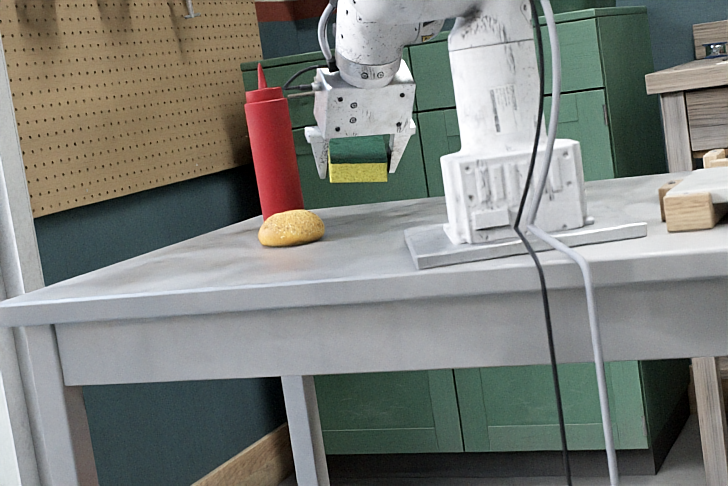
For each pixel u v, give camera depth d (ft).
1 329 7.380
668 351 3.610
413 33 4.849
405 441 9.487
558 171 3.847
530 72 3.982
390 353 3.941
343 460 9.985
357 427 9.632
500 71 3.938
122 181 8.509
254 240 5.157
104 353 4.349
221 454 9.460
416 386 9.392
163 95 9.049
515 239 3.832
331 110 4.998
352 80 4.957
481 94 3.960
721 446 8.339
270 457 10.022
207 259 4.771
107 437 8.230
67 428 4.444
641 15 9.802
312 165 9.429
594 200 4.846
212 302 4.062
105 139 8.377
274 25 10.810
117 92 8.545
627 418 8.812
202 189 9.539
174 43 9.239
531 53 3.993
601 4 9.231
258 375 4.132
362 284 3.852
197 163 9.382
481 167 3.845
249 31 10.268
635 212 4.355
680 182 4.056
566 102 8.626
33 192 7.671
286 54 10.964
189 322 4.200
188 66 9.385
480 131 3.983
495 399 9.172
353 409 9.620
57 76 7.977
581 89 8.586
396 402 9.475
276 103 5.418
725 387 10.210
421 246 3.974
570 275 3.602
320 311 4.010
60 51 8.026
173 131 9.126
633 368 8.740
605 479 9.124
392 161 5.320
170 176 9.041
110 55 8.509
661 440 9.307
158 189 9.008
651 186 5.025
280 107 5.430
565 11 8.944
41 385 4.456
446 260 3.791
